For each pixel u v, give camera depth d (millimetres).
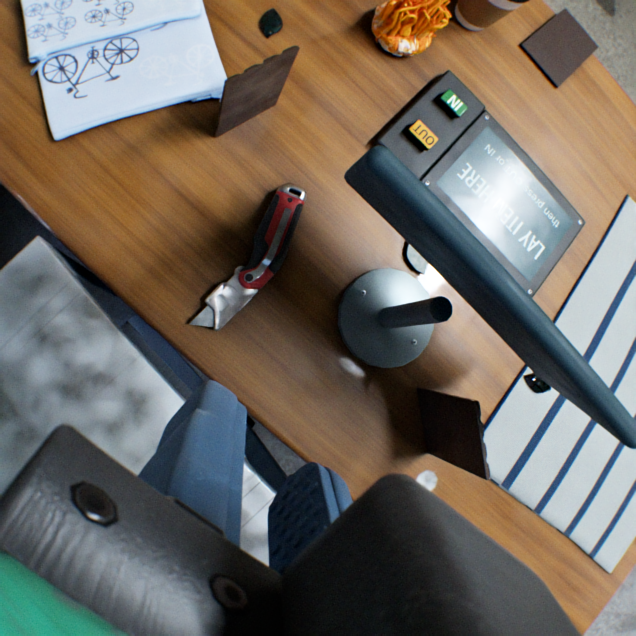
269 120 531
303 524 106
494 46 597
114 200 494
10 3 465
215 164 518
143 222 501
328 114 546
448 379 571
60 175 482
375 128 558
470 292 391
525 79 606
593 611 620
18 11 467
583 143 624
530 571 53
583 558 614
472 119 568
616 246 628
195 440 85
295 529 109
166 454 86
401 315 490
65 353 449
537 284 586
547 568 600
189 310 510
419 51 552
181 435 87
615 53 1822
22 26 469
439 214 293
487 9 529
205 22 506
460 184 566
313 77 543
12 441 435
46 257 446
